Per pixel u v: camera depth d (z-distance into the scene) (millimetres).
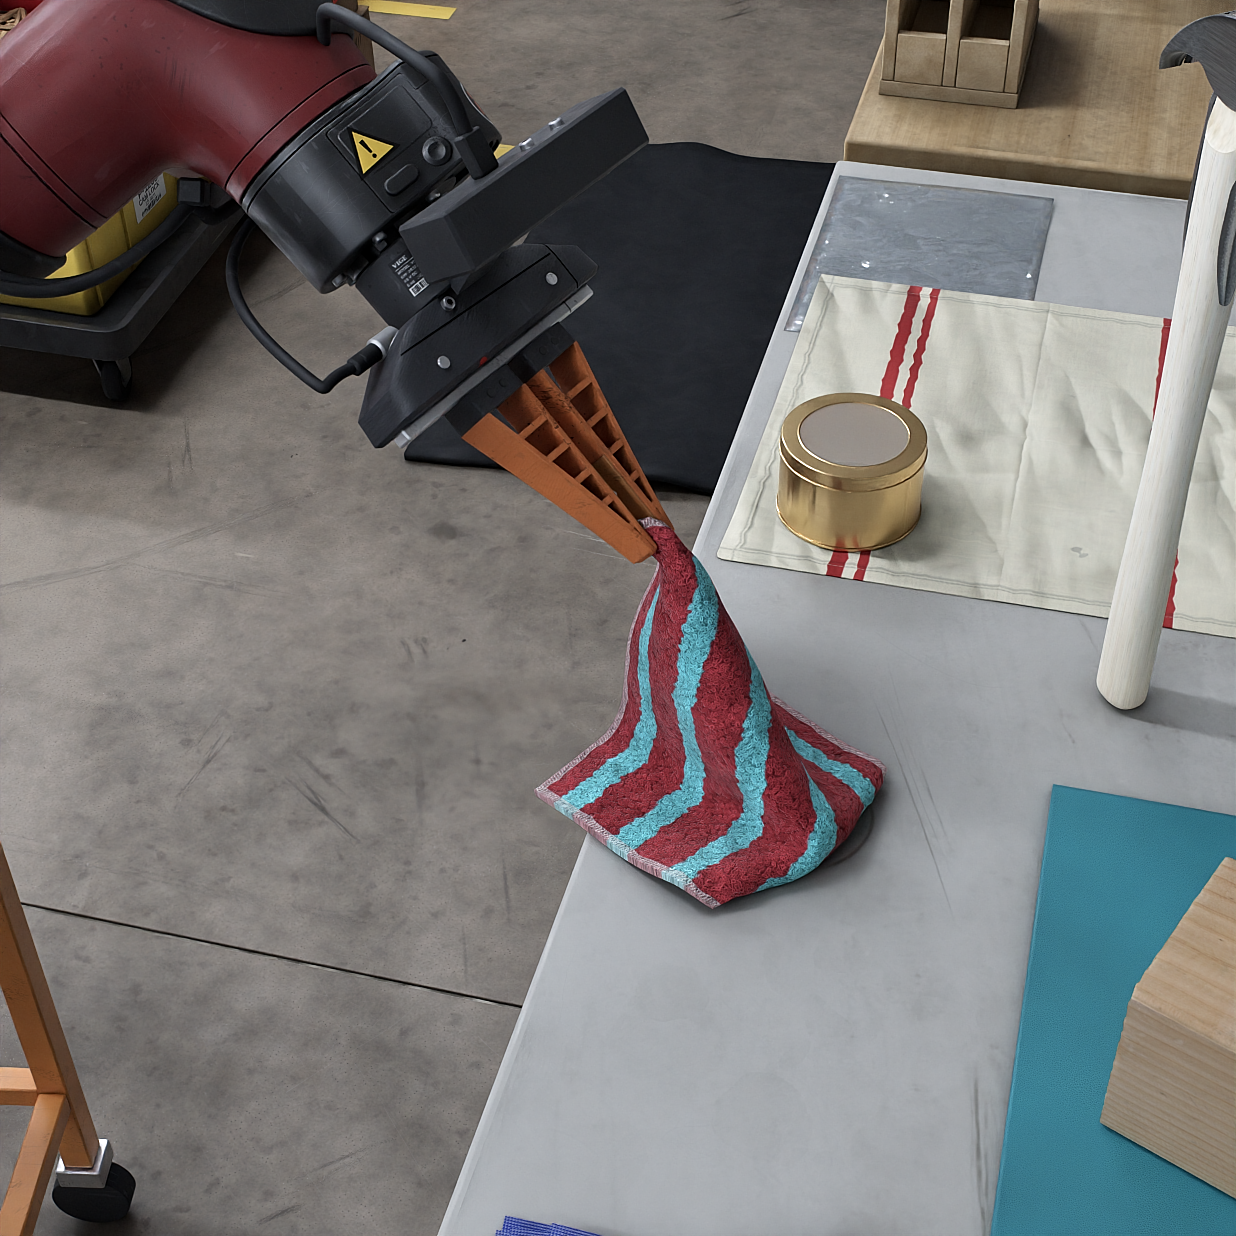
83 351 2639
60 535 2542
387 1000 1978
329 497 2595
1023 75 1493
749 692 896
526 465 868
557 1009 856
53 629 2406
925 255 1318
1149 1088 769
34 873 2110
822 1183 790
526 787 2197
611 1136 807
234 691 2319
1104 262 1309
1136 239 1331
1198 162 808
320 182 831
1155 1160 790
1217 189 797
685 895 903
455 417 864
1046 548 1085
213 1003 1978
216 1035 1949
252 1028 1954
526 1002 860
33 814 2175
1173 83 1501
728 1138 806
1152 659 966
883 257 1317
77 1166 1729
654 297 2926
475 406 852
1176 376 861
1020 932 885
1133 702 981
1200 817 929
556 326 890
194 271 2793
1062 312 1263
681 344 2838
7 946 1529
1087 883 899
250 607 2432
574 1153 802
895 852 921
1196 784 952
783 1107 817
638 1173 794
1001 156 1421
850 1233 773
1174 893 894
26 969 1549
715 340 2842
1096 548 1085
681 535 2527
